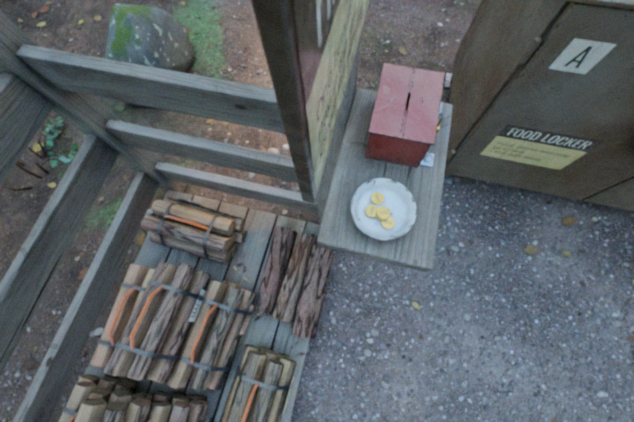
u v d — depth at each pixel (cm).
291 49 15.1
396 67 52.1
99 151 103.8
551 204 144.1
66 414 98.3
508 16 95.8
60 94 84.1
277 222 136.3
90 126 95.5
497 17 106.2
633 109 82.0
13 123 77.2
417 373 122.4
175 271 109.9
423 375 122.2
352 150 57.1
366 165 55.9
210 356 102.4
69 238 99.9
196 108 74.0
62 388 110.5
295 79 17.0
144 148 109.1
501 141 107.4
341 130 62.3
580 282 131.5
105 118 99.9
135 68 68.5
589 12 63.2
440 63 175.9
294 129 21.7
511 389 119.0
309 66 19.1
